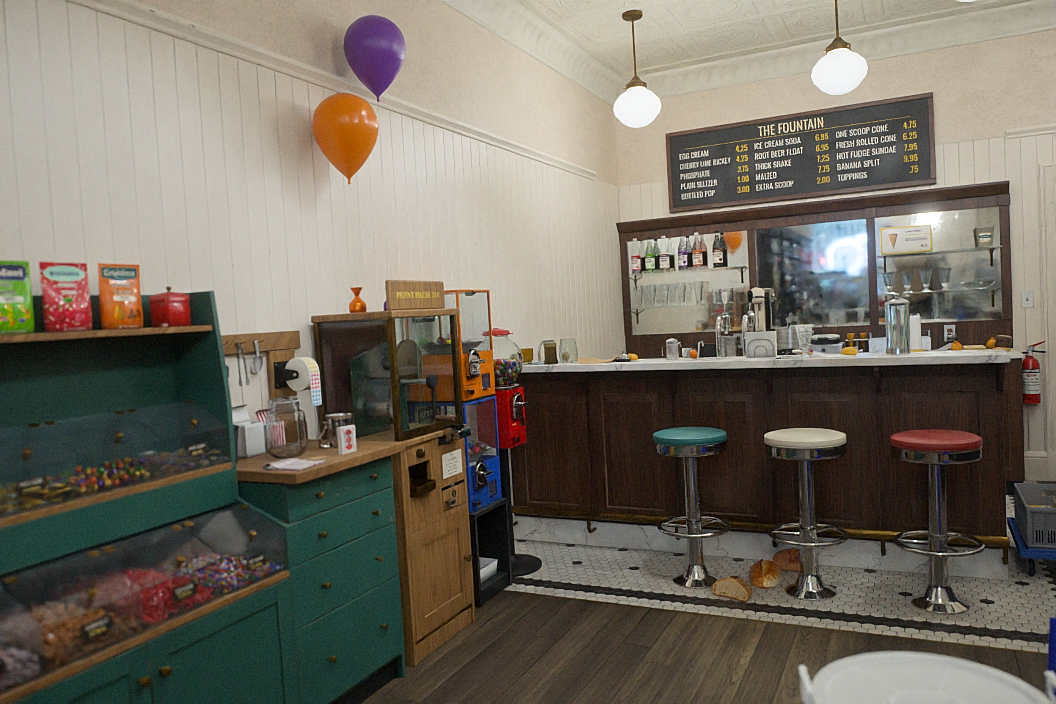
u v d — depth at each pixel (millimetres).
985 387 3505
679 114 6236
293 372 2908
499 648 3137
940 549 3255
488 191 4516
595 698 2684
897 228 5443
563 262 5452
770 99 5917
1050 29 5083
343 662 2601
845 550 3833
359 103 3037
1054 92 5108
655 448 3721
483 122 4487
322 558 2527
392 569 2859
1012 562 3750
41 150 2187
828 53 4351
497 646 3157
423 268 3894
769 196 5947
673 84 6202
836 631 3103
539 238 5113
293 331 3035
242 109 2862
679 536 3619
